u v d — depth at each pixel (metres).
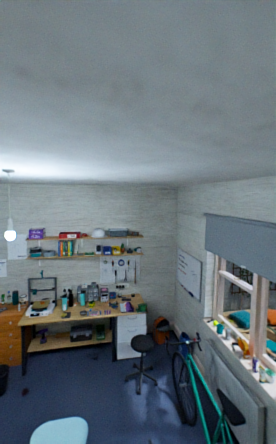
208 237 2.844
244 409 2.076
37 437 1.827
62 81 0.372
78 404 2.637
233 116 0.520
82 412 2.545
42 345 3.381
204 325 2.979
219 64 0.320
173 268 4.025
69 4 0.226
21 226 3.459
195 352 3.247
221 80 0.362
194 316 3.275
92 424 2.418
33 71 0.344
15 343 3.170
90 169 1.575
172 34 0.263
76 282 3.699
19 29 0.260
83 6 0.228
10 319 3.130
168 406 2.623
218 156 1.019
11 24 0.254
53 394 2.766
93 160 1.182
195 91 0.400
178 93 0.409
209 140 0.739
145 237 3.873
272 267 1.824
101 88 0.394
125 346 3.292
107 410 2.567
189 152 0.941
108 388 2.849
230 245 2.384
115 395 2.752
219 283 2.876
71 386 2.876
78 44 0.282
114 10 0.231
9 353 3.165
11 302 3.487
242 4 0.224
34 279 3.303
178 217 3.897
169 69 0.333
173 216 3.944
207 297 2.966
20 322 2.974
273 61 0.314
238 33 0.262
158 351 3.528
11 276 3.490
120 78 0.360
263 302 2.182
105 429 2.369
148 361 3.313
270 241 1.848
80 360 3.320
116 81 0.369
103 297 3.550
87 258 3.703
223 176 1.944
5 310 3.245
